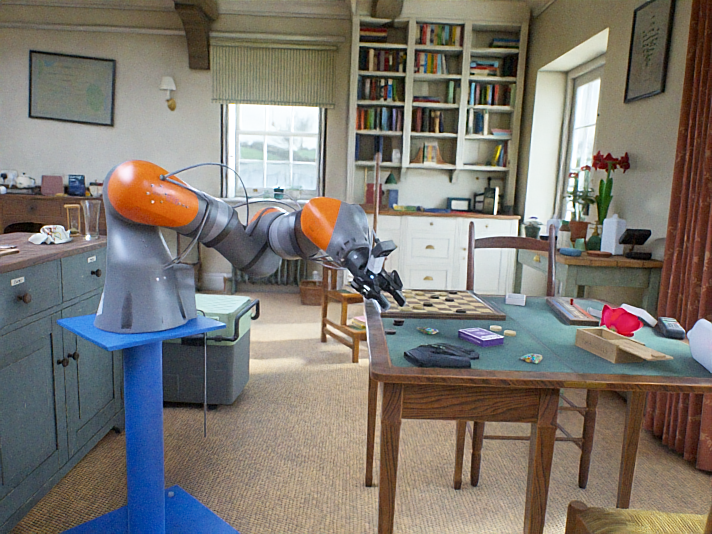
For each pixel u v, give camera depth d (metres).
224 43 4.892
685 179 2.259
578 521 1.113
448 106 4.876
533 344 1.326
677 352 1.310
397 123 4.962
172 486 1.915
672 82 2.640
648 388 1.090
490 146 5.142
